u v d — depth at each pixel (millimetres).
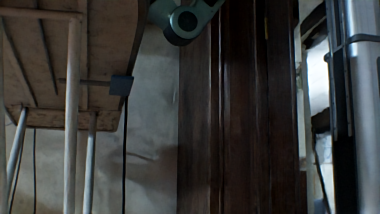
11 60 1010
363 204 994
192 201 1588
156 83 2005
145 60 2019
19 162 1746
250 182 1391
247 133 1424
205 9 1291
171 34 1272
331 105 1144
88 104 1407
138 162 1914
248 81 1463
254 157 1413
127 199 1872
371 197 986
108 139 1911
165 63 2032
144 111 1967
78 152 1877
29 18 835
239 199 1373
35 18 835
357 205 1008
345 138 1077
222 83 1444
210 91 1437
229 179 1382
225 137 1411
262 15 1531
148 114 1968
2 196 907
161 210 1888
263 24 1524
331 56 1155
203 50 1561
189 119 1725
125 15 823
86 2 750
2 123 844
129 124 1942
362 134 1023
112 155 1900
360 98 1042
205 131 1463
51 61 1051
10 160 1215
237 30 1496
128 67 1091
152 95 1990
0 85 812
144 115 1963
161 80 2012
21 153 1757
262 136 1436
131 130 1938
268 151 1430
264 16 1532
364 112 1030
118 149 1910
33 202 1801
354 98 1055
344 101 1092
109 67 1086
